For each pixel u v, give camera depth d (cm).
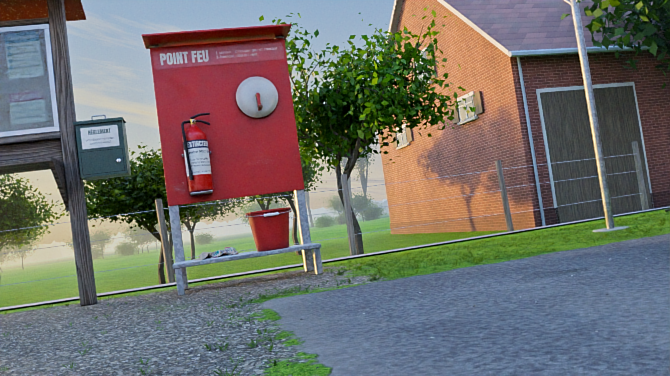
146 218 1134.9
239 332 198.3
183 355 171.4
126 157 378.8
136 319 269.4
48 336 249.7
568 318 150.3
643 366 103.2
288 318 214.2
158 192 1114.9
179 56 401.4
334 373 129.1
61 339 235.8
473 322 162.5
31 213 1511.0
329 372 130.5
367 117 1076.0
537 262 277.6
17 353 213.9
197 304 297.7
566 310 160.5
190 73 402.2
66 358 190.9
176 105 398.8
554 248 315.8
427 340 148.6
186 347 183.5
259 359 153.0
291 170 411.5
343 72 1035.2
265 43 414.1
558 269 243.6
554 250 316.6
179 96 399.6
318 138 1104.8
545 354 120.4
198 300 315.9
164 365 160.8
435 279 268.2
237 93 403.9
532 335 138.1
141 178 1143.2
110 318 286.3
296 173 412.1
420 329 163.2
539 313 161.7
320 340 167.0
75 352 200.4
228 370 145.2
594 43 1429.2
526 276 236.7
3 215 1498.4
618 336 125.8
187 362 160.9
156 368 158.3
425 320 175.1
